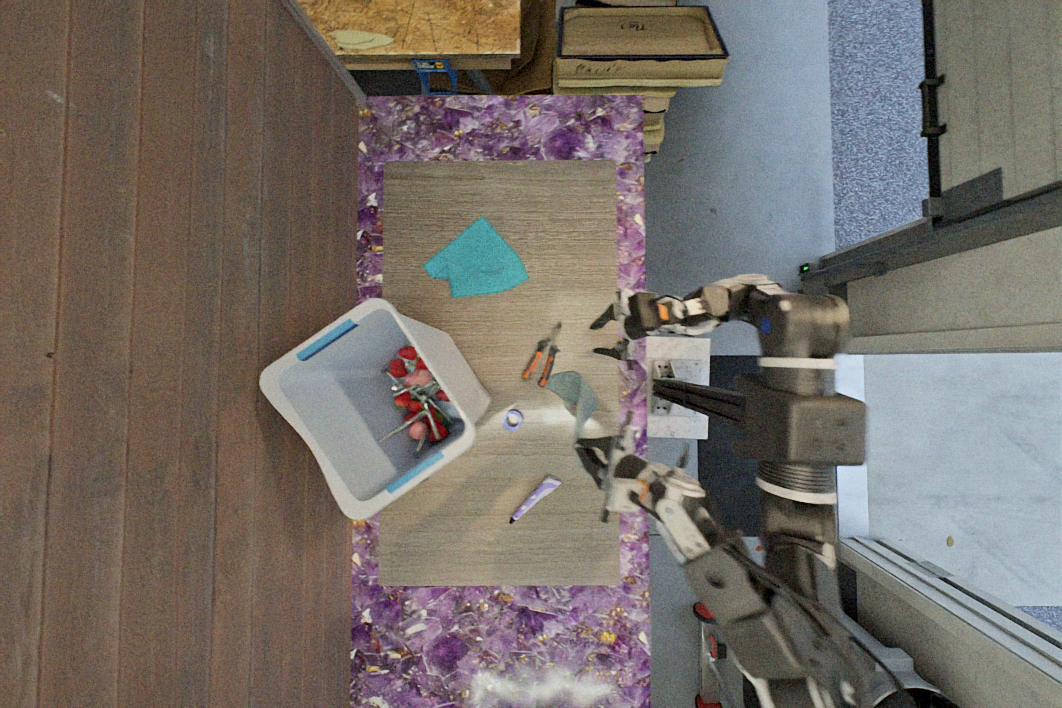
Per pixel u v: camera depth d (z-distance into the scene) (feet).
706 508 5.496
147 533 1.539
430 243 3.158
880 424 5.556
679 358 4.045
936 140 3.802
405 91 5.741
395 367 2.855
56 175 1.263
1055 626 5.451
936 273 4.050
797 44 5.761
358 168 3.185
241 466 1.998
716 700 5.214
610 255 3.153
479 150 3.189
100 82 1.386
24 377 1.186
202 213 1.784
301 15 2.396
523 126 3.196
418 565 3.065
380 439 2.465
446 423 3.096
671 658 5.441
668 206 5.674
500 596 3.059
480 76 4.142
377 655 3.043
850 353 5.514
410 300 3.142
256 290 2.102
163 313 1.605
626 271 3.152
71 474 1.299
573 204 3.169
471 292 3.136
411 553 3.068
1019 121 3.128
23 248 1.185
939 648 4.036
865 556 5.002
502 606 3.056
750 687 5.175
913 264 4.285
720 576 1.258
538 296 3.142
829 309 1.610
